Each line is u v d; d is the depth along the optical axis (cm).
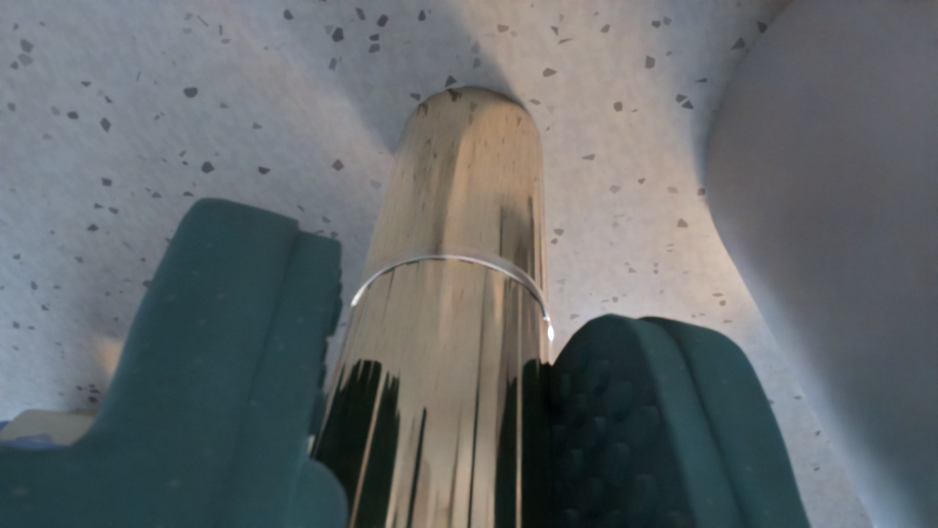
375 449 5.4
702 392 5.3
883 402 6.3
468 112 9.6
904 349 6.1
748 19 9.5
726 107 9.8
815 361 7.5
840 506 15.5
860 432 6.7
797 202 7.9
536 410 6.2
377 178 11.2
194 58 10.2
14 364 14.0
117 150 11.1
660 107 10.3
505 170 8.7
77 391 14.3
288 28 9.9
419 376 5.9
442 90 10.3
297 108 10.5
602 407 5.9
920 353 6.0
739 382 5.5
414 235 7.5
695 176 10.9
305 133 10.8
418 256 7.1
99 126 10.8
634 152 10.7
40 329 13.4
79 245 12.2
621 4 9.5
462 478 5.2
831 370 7.2
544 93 10.2
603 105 10.3
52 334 13.4
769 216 8.5
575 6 9.5
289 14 9.7
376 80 10.2
